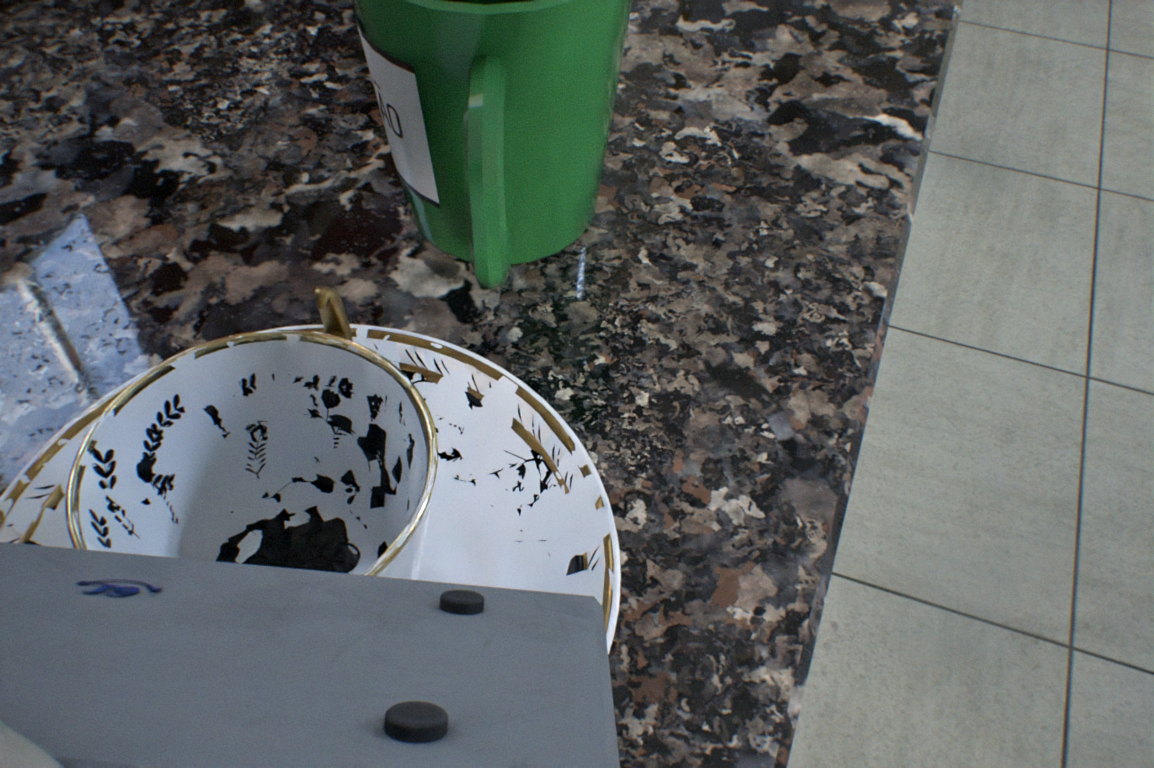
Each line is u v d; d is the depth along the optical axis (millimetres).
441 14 247
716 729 231
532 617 137
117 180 348
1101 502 1352
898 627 1236
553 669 118
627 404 289
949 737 1153
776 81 387
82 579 136
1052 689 1189
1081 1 2127
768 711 233
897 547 1306
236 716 97
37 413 285
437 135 281
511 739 98
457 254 321
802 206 343
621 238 332
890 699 1180
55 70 387
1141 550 1306
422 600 141
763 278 321
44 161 354
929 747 1145
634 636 245
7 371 294
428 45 256
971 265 1631
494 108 243
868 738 1151
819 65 394
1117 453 1402
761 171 354
